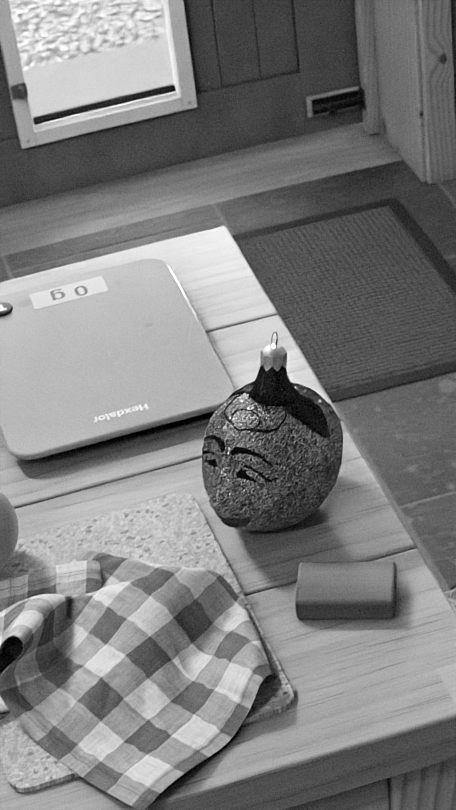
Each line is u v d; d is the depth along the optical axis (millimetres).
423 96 2999
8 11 2911
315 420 1088
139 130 3166
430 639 1061
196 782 998
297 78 3186
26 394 1249
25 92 3028
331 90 3225
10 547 1103
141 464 1207
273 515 1104
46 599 1066
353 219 3049
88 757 1012
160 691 1038
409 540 1125
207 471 1103
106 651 1048
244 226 3080
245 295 1344
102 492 1189
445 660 1047
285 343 1293
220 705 1025
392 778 1063
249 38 3105
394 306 2844
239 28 3084
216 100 3169
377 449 2593
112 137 3159
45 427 1218
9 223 3180
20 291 1348
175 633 1055
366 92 3209
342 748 1007
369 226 3028
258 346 1293
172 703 1036
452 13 2904
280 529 1145
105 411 1224
